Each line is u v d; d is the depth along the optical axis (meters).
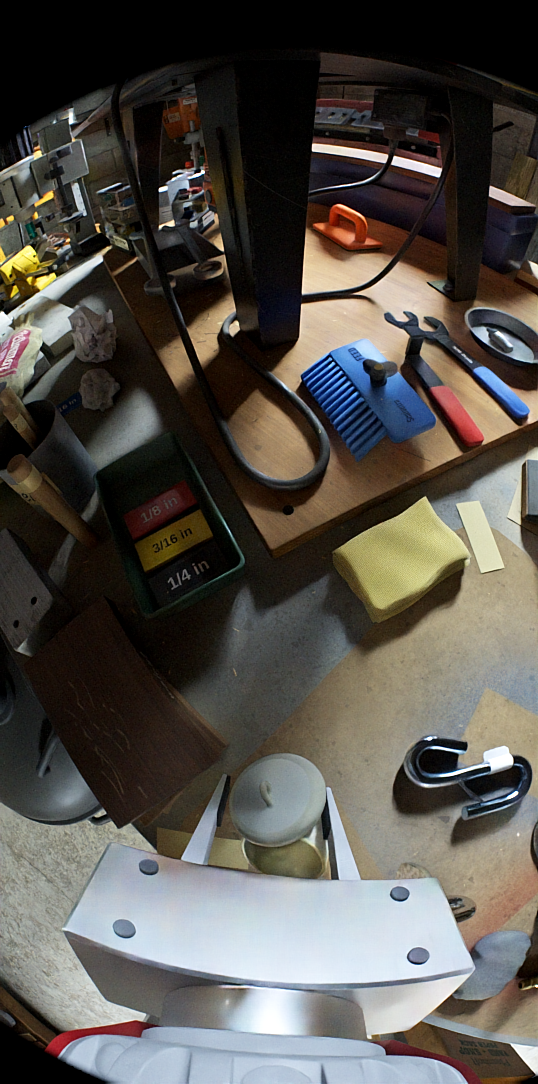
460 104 0.129
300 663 0.284
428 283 0.426
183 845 0.236
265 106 0.119
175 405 0.360
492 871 0.230
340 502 0.304
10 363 0.333
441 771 0.259
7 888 0.834
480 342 0.368
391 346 0.370
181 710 0.246
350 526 0.319
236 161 0.171
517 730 0.268
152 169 0.365
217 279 0.410
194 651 0.284
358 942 0.072
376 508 0.325
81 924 0.057
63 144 0.278
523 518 0.321
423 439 0.328
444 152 0.240
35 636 0.261
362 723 0.270
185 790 0.251
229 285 0.412
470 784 0.255
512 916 0.213
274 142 0.158
